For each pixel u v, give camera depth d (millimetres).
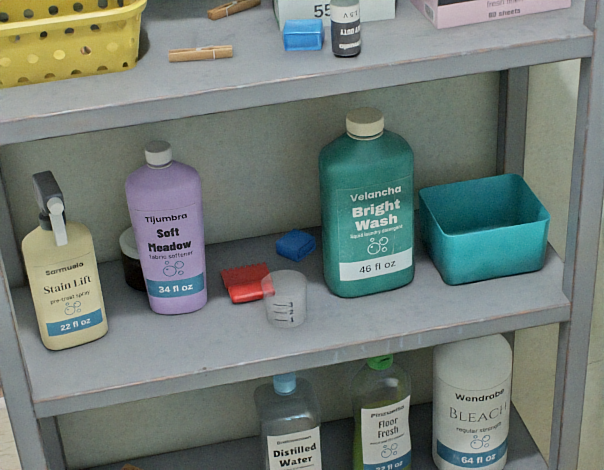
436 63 1344
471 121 1737
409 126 1718
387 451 1798
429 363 1964
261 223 1750
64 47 1314
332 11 1324
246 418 1941
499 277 1628
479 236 1578
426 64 1342
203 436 1941
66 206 1665
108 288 1661
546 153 1795
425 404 1993
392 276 1605
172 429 1919
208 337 1557
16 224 1663
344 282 1593
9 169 1617
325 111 1676
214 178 1693
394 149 1514
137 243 1546
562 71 1726
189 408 1904
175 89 1306
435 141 1741
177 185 1491
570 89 1745
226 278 1656
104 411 1870
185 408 1902
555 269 1641
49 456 1846
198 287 1584
